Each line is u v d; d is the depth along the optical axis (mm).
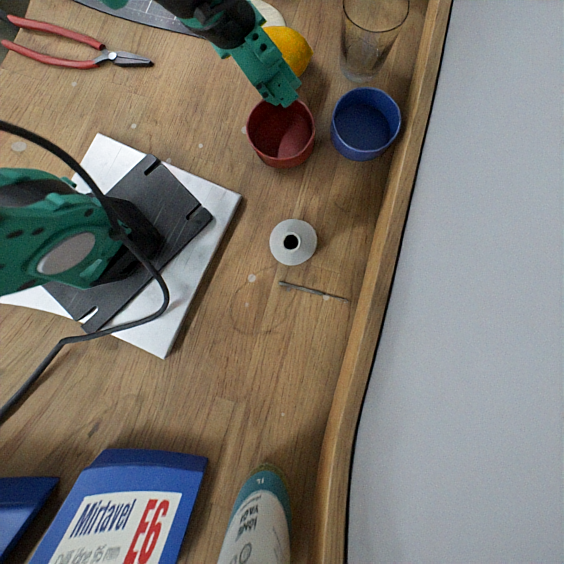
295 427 374
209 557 362
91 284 317
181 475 355
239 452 371
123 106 453
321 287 405
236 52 323
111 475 358
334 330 395
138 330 384
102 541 352
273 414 377
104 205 274
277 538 318
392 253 344
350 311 399
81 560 352
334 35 471
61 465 377
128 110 452
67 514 356
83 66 456
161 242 394
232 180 432
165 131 445
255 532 313
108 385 386
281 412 377
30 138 217
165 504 352
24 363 394
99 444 377
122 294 382
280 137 439
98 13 482
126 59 456
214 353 391
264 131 441
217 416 377
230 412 378
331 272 408
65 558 353
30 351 395
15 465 380
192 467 359
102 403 383
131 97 456
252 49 297
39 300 392
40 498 365
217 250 415
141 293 392
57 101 456
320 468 353
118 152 426
